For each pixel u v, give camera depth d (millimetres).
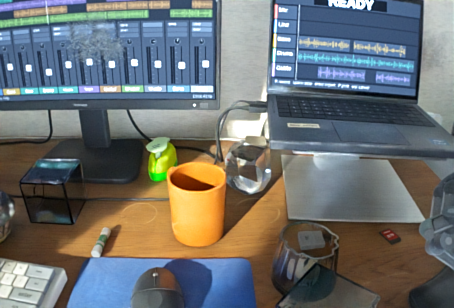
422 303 378
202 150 757
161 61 615
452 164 738
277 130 528
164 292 370
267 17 734
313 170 691
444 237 313
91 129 719
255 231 532
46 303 364
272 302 410
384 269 457
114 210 566
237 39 754
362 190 628
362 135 521
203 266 457
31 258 450
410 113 620
